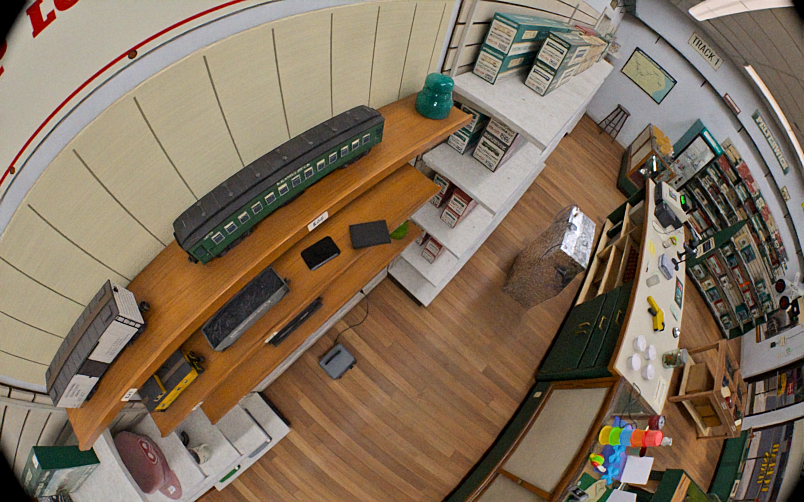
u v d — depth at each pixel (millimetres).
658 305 1323
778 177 1358
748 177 2013
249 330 574
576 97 831
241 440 979
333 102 449
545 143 595
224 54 222
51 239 122
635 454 742
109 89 126
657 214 1738
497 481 1183
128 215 239
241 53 240
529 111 659
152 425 458
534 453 1151
